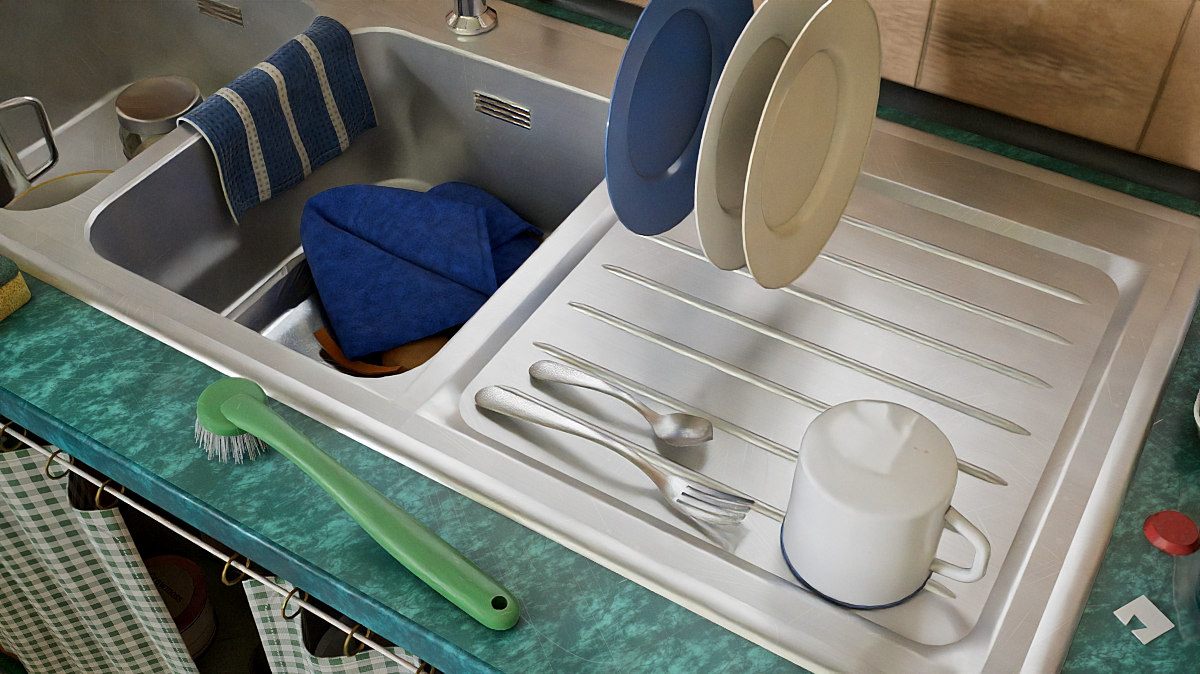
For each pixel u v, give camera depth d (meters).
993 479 0.709
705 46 0.811
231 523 0.698
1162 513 0.679
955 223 0.875
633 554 0.671
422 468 0.718
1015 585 0.652
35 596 1.181
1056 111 0.910
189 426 0.749
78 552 1.030
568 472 0.722
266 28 1.162
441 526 0.691
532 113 1.038
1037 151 0.925
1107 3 0.837
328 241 1.025
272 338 1.025
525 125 1.049
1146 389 0.747
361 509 0.669
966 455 0.724
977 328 0.799
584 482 0.716
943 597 0.655
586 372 0.779
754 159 0.680
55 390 0.773
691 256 0.856
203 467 0.726
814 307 0.817
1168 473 0.706
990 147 0.931
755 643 0.634
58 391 0.773
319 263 1.018
